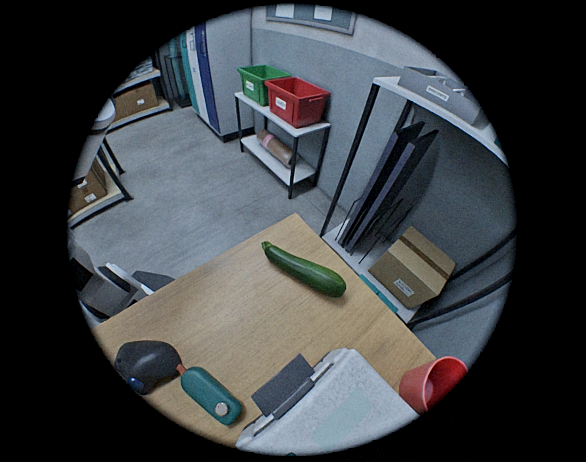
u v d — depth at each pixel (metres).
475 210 0.925
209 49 1.462
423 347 0.355
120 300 0.604
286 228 0.496
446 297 1.178
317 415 0.188
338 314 0.384
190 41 1.528
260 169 2.014
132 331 0.325
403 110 0.967
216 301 0.378
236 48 1.590
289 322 0.368
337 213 1.752
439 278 1.029
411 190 1.188
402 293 1.183
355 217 1.186
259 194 1.805
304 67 1.350
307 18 1.078
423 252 1.123
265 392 0.243
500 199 0.792
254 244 0.461
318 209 1.760
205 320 0.355
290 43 1.319
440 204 1.076
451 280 1.190
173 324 0.344
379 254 1.443
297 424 0.181
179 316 0.354
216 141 2.256
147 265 1.311
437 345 0.801
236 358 0.324
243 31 1.502
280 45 1.400
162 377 0.290
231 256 0.438
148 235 1.451
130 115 2.351
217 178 1.883
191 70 1.920
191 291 0.384
